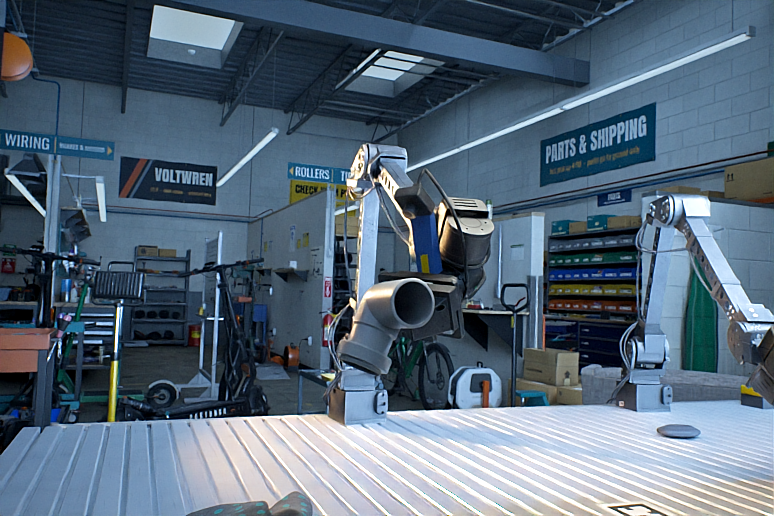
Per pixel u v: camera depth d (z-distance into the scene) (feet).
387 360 2.189
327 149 45.612
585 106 28.709
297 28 23.620
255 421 4.332
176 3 21.917
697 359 13.691
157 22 33.058
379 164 3.854
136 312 39.321
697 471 3.425
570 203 29.293
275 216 36.065
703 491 3.086
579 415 4.971
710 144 22.577
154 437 3.781
